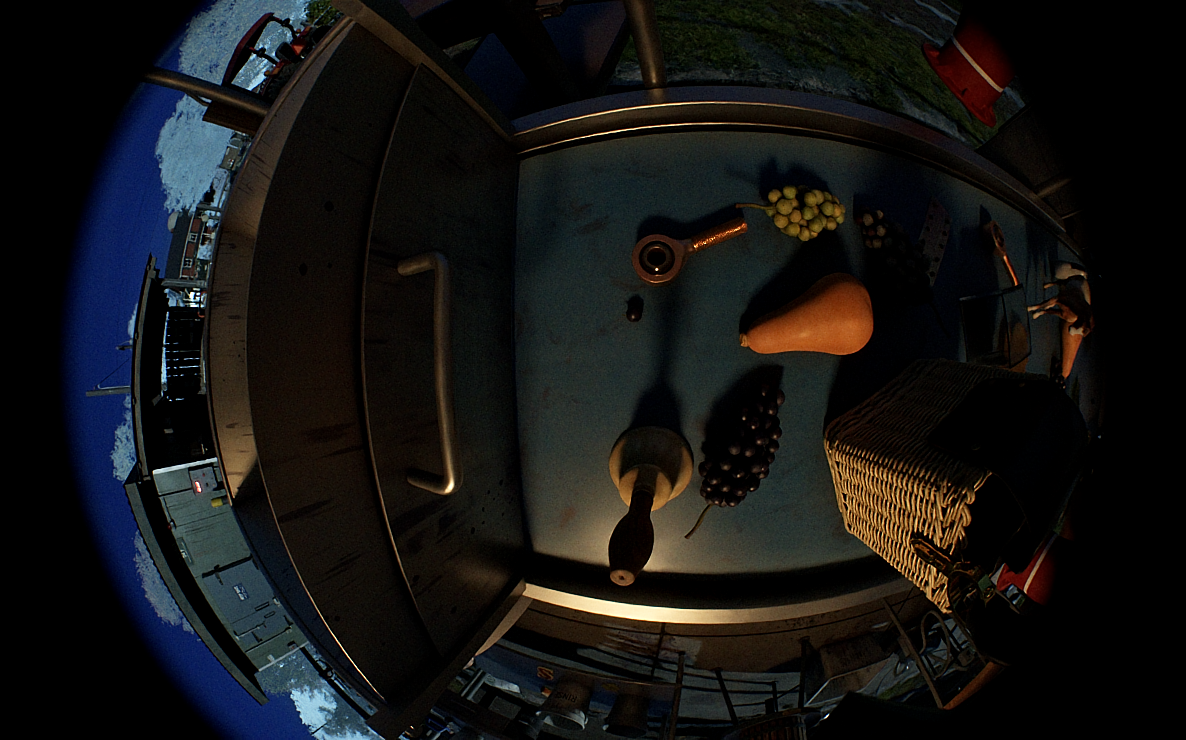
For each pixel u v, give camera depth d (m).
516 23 0.242
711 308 0.252
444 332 0.153
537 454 0.310
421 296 0.186
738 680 1.007
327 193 0.110
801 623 0.920
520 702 1.585
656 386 0.270
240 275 0.344
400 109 0.136
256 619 1.297
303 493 0.100
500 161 0.266
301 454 0.104
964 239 0.133
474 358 0.246
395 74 0.125
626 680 0.968
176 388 1.814
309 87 0.134
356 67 0.093
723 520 0.252
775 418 0.220
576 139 0.288
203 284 1.556
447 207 0.202
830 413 0.218
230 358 0.338
